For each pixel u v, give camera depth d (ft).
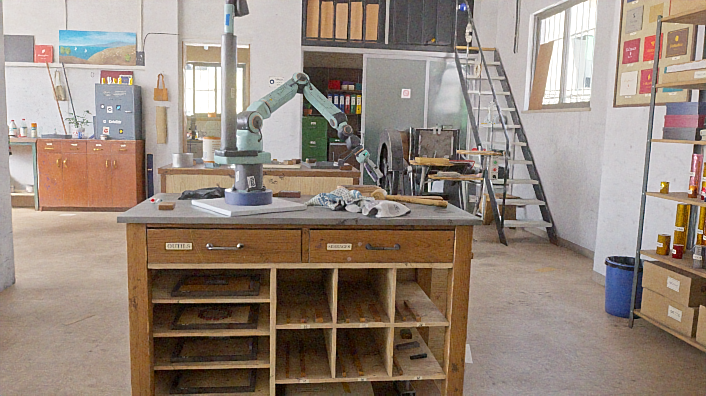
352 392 6.721
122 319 10.888
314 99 6.829
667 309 10.226
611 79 14.026
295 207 6.395
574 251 18.216
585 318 11.732
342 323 6.299
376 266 6.204
